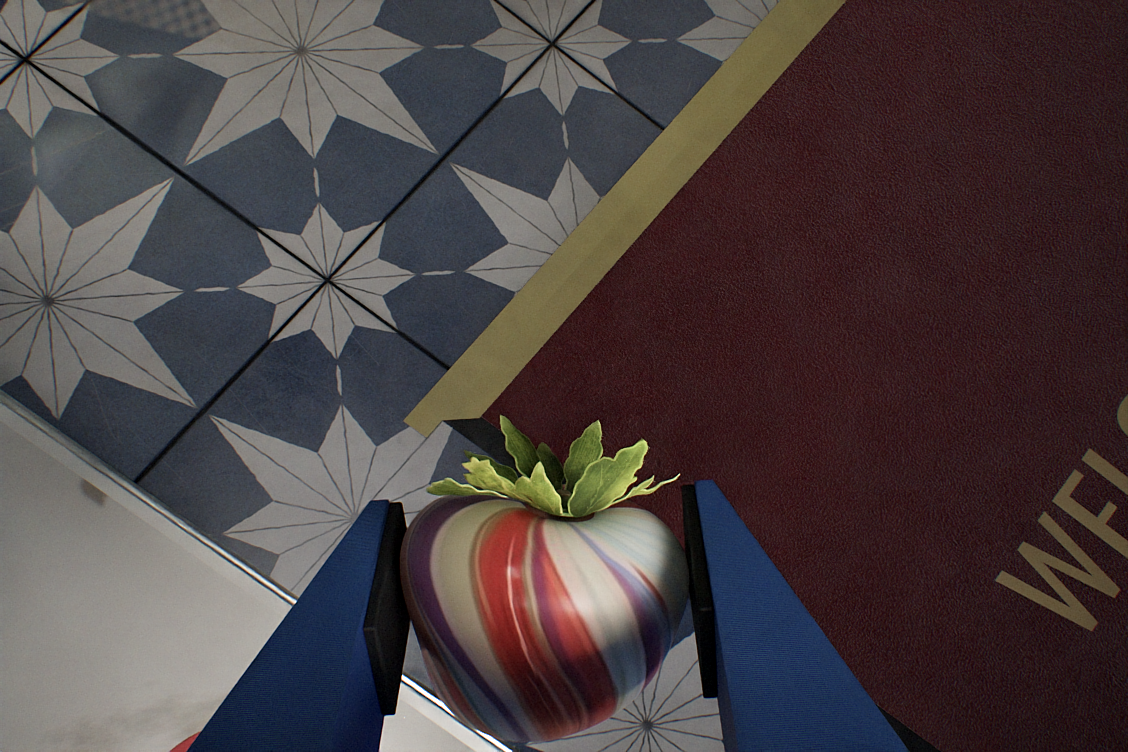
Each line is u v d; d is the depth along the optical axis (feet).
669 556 0.648
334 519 3.565
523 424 3.701
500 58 3.851
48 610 1.124
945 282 4.058
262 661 0.579
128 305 3.520
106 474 1.152
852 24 4.109
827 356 3.936
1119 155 4.262
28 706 1.111
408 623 0.686
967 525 3.963
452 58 3.818
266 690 0.561
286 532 3.532
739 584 0.605
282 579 3.513
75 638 1.126
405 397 3.653
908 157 4.089
